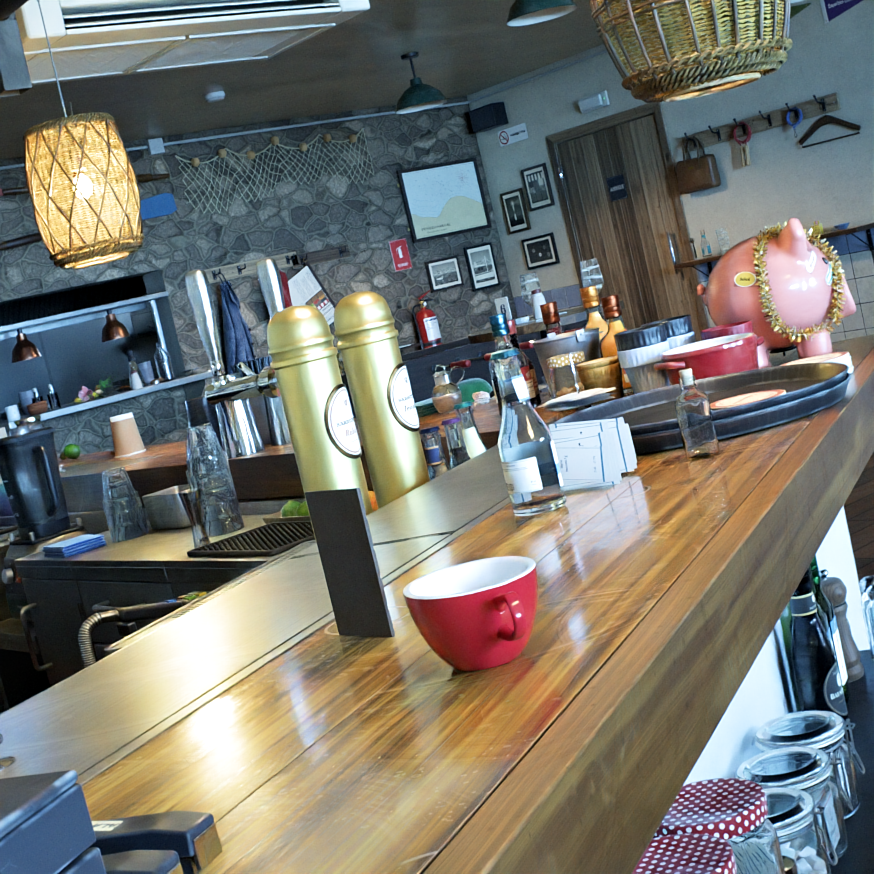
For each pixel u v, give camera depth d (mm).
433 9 7074
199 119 8819
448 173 10578
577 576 1220
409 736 887
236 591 1517
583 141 10001
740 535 1228
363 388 2067
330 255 9872
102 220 3668
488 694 937
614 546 1306
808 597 1745
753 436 1753
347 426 1903
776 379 2093
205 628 1359
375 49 7830
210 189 9301
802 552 1418
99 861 601
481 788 766
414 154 10409
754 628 1189
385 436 2069
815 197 8699
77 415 8675
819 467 1578
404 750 861
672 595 1080
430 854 691
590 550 1314
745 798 1163
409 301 10287
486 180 10813
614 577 1184
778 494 1367
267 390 1928
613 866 804
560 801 751
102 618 2517
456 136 10664
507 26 8079
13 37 3927
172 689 1144
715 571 1122
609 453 1631
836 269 2454
